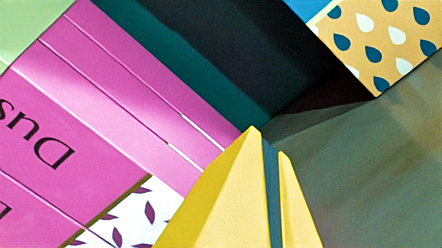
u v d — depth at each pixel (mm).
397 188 182
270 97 303
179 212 72
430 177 174
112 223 251
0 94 215
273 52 289
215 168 79
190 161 258
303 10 214
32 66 216
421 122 198
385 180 190
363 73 228
